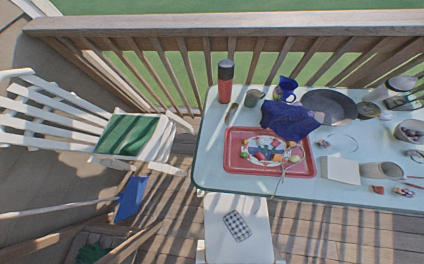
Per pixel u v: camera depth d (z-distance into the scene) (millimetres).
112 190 1204
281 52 601
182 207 1156
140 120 855
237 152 614
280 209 1108
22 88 551
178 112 1326
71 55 735
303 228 1045
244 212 763
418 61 581
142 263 1013
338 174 517
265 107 560
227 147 620
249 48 618
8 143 526
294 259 972
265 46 602
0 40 552
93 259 792
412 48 532
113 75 1079
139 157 760
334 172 521
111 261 591
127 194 1006
